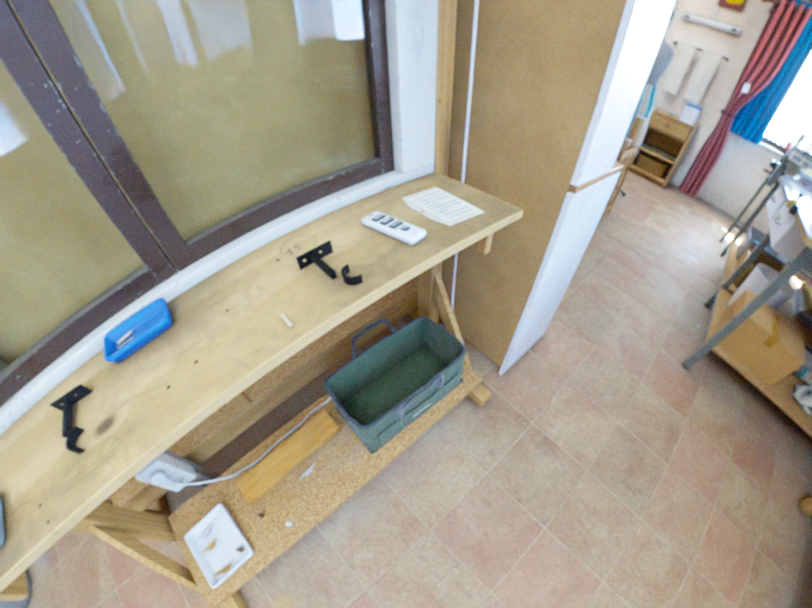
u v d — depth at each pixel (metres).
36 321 0.326
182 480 0.721
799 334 0.963
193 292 0.412
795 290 1.484
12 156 0.191
